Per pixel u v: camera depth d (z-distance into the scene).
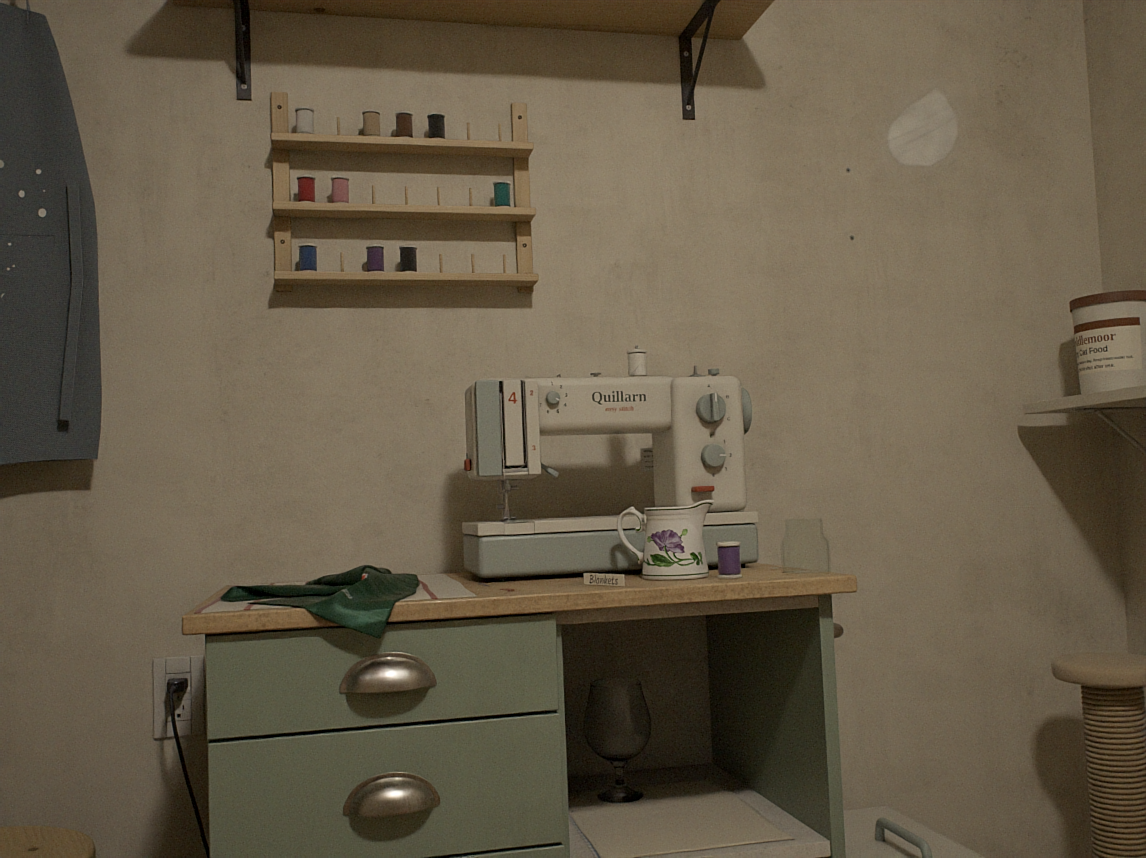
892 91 1.887
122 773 1.531
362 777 1.145
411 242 1.677
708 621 1.682
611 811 1.434
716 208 1.796
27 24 1.515
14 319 1.481
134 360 1.573
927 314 1.872
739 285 1.796
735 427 1.503
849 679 1.793
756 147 1.821
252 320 1.614
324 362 1.634
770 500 1.783
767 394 1.794
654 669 1.669
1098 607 1.909
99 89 1.587
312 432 1.623
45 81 1.512
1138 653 1.893
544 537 1.404
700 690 1.683
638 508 1.730
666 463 1.524
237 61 1.632
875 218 1.862
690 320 1.772
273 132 1.628
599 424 1.474
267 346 1.617
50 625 1.523
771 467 1.787
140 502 1.561
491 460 1.426
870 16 1.887
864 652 1.802
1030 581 1.882
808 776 1.337
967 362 1.884
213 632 1.110
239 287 1.613
